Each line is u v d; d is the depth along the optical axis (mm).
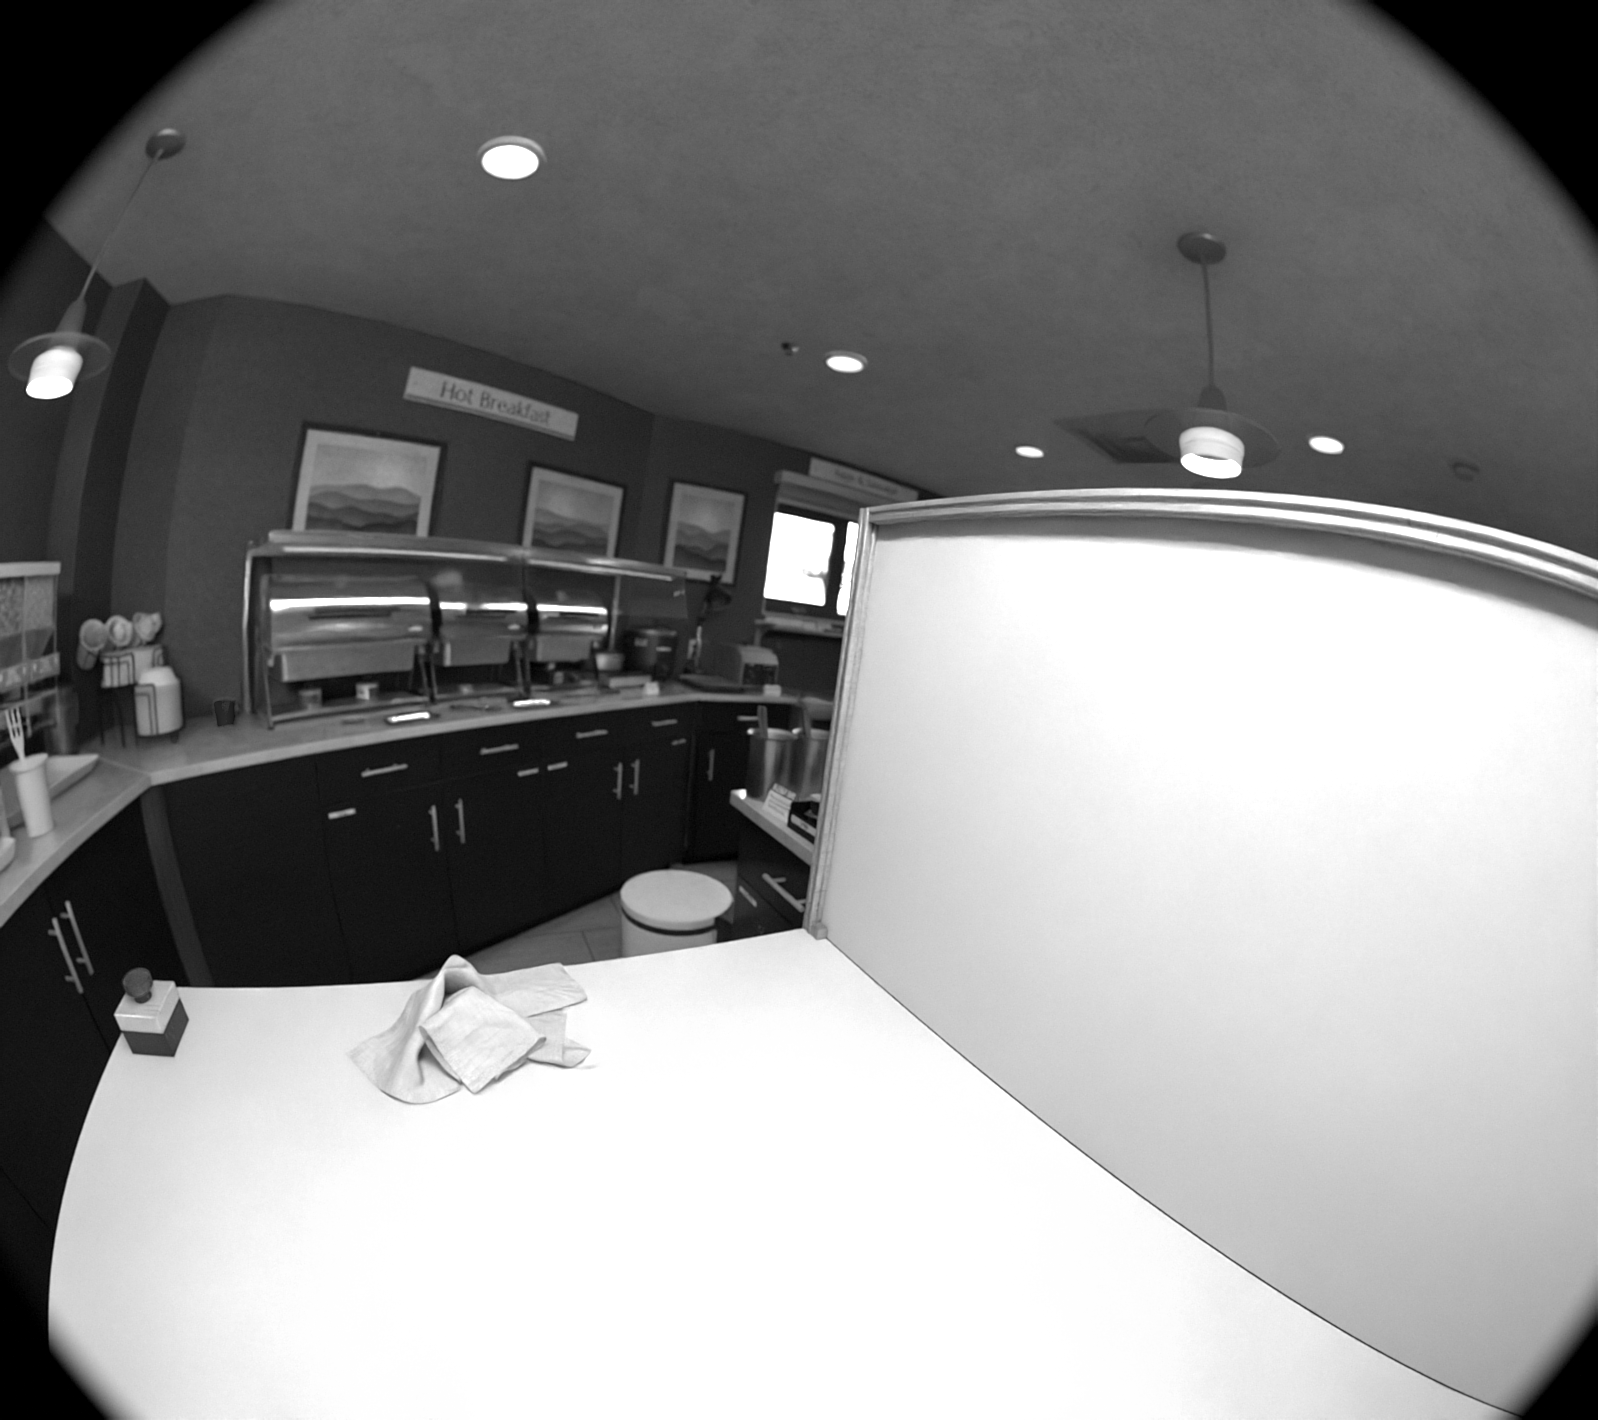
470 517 2071
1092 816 474
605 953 2175
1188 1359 216
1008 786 555
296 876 1213
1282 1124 298
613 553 2856
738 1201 390
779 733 1322
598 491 2635
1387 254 421
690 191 932
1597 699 110
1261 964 337
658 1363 237
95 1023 418
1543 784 153
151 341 588
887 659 704
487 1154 375
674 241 1168
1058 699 501
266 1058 364
